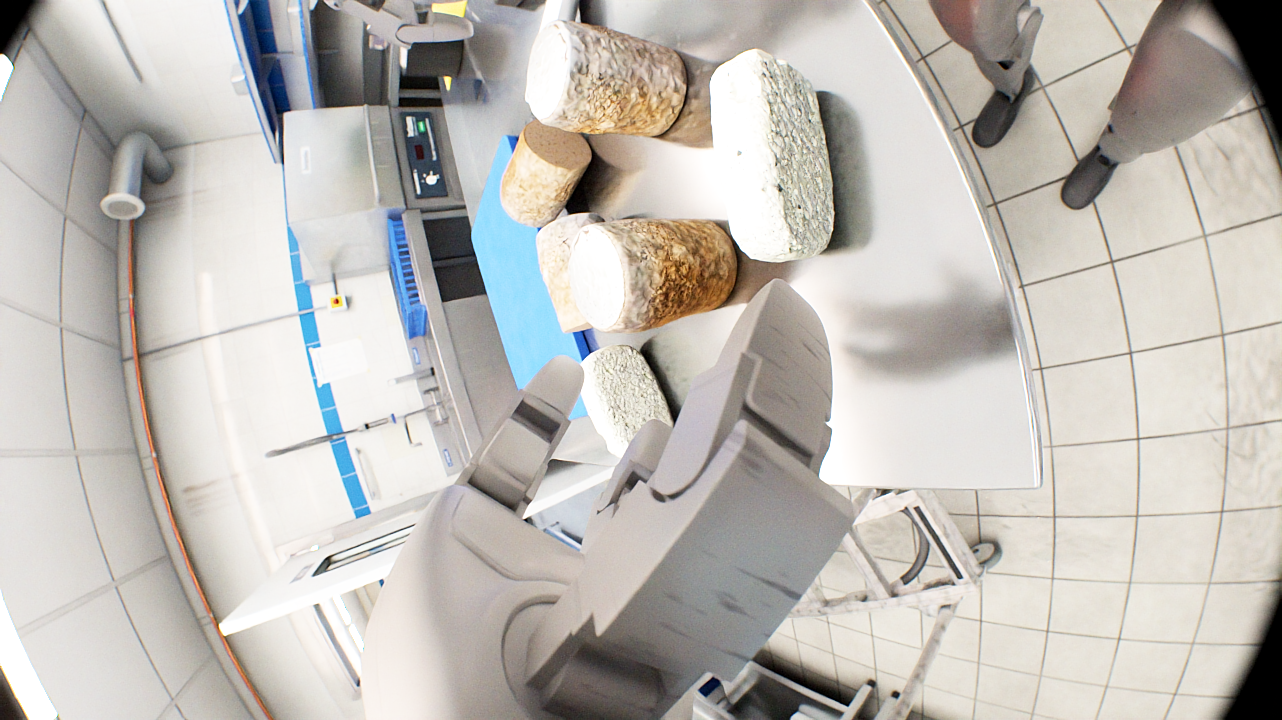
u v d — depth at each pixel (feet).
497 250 1.831
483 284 7.852
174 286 4.503
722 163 0.470
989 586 2.447
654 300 0.648
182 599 3.681
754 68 0.401
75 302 2.762
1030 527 2.133
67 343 2.561
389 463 6.288
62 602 1.522
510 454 0.400
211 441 4.632
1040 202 1.706
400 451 6.434
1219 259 0.804
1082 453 1.765
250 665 4.116
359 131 4.701
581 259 0.698
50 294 2.248
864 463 0.632
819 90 0.505
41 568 1.412
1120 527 1.514
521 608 0.214
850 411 0.635
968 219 0.399
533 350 1.754
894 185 0.469
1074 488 1.825
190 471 4.333
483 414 5.313
